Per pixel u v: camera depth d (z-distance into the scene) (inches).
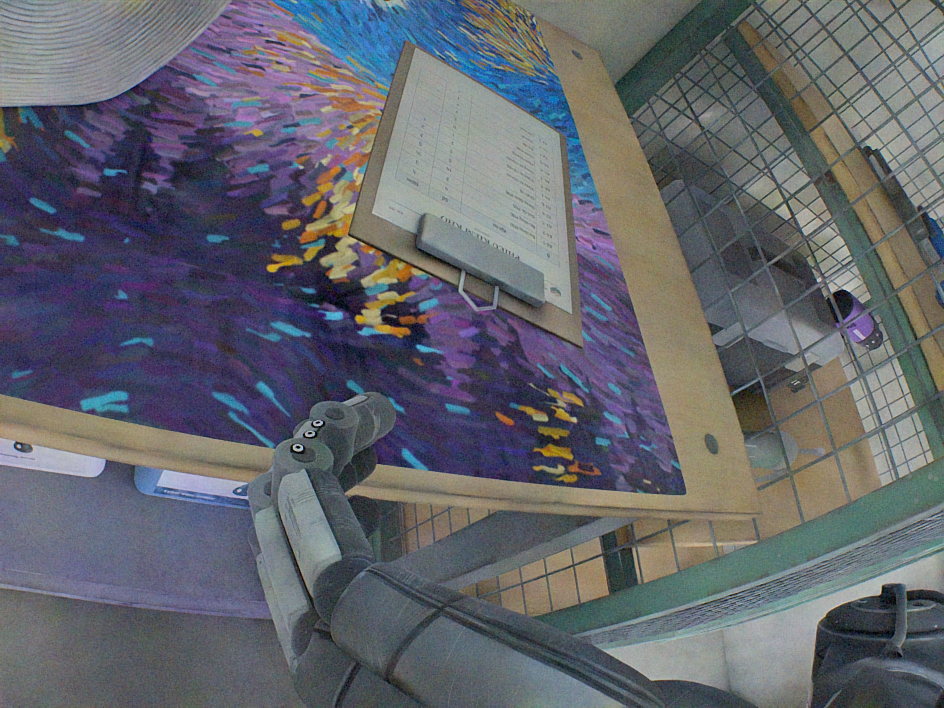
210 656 36.03
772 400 42.51
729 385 39.52
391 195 14.88
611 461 15.09
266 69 14.87
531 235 17.39
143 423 9.22
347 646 4.24
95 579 28.33
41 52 9.34
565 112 23.33
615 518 20.21
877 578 50.62
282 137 13.99
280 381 11.08
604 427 15.54
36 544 27.18
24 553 26.56
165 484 30.53
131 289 10.13
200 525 33.45
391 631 4.10
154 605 29.79
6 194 9.28
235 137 13.16
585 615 26.54
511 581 46.81
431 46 20.10
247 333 11.14
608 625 25.33
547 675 3.78
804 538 18.97
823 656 11.31
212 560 32.86
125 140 11.37
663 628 45.74
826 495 41.43
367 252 13.80
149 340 9.93
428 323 13.84
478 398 13.62
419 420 12.44
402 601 4.24
